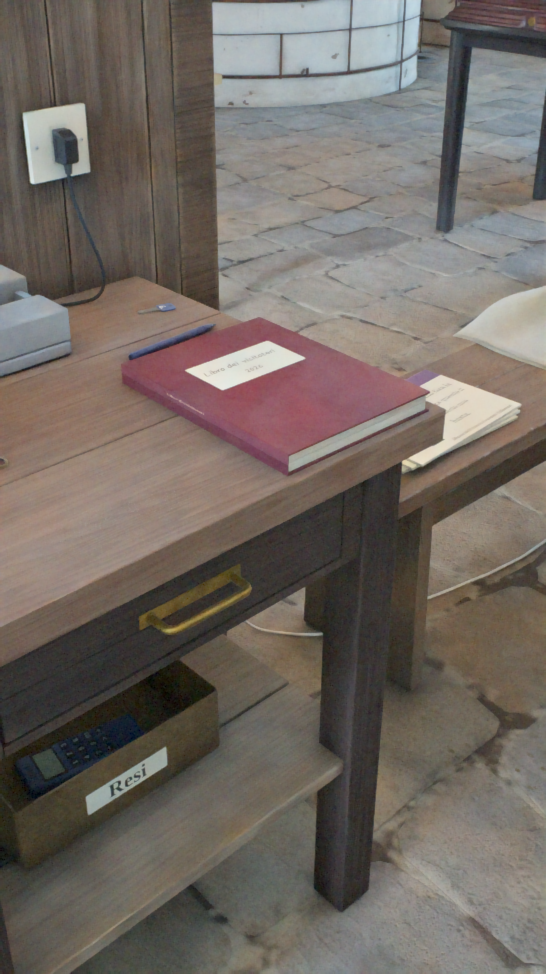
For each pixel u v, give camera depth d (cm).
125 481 102.0
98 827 129.4
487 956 148.6
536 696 193.5
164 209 149.7
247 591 103.2
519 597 218.7
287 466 102.4
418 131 566.6
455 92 393.0
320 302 356.7
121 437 109.7
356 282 372.8
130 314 137.6
